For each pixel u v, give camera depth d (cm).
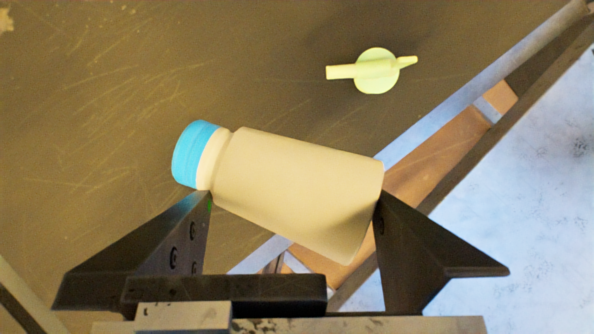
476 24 41.7
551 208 40.6
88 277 10.1
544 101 39.6
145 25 42.3
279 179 18.5
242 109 43.0
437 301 41.8
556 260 41.1
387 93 42.6
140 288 9.5
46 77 43.0
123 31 42.4
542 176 40.3
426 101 42.6
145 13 42.1
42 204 44.4
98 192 44.1
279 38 42.2
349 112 42.8
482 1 41.5
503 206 40.7
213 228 44.3
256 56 42.4
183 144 19.5
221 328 8.9
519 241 41.0
